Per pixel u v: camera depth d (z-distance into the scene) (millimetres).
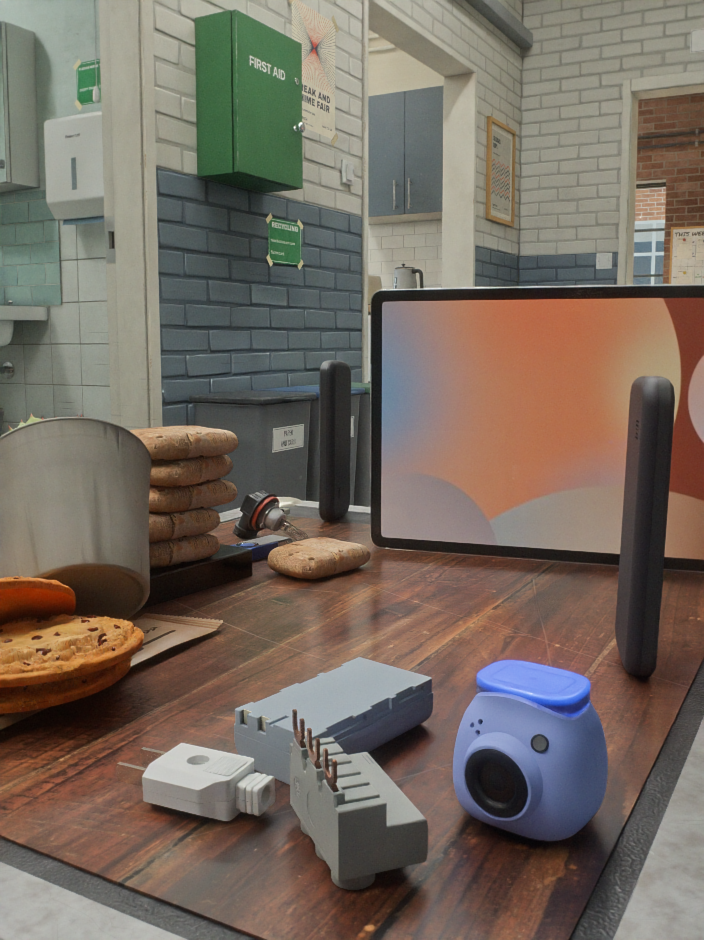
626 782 308
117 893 247
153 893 246
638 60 4822
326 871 257
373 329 638
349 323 3567
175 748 304
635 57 4827
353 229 3546
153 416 2580
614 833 275
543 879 252
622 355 585
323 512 748
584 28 4937
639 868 258
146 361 2556
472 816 279
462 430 626
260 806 281
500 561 620
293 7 3073
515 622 485
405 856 249
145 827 280
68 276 3310
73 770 317
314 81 3222
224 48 2594
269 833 277
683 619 488
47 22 3216
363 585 560
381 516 654
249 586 558
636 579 390
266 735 312
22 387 3499
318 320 3362
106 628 386
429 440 635
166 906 242
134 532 440
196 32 2634
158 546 529
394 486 648
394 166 5247
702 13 4636
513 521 623
